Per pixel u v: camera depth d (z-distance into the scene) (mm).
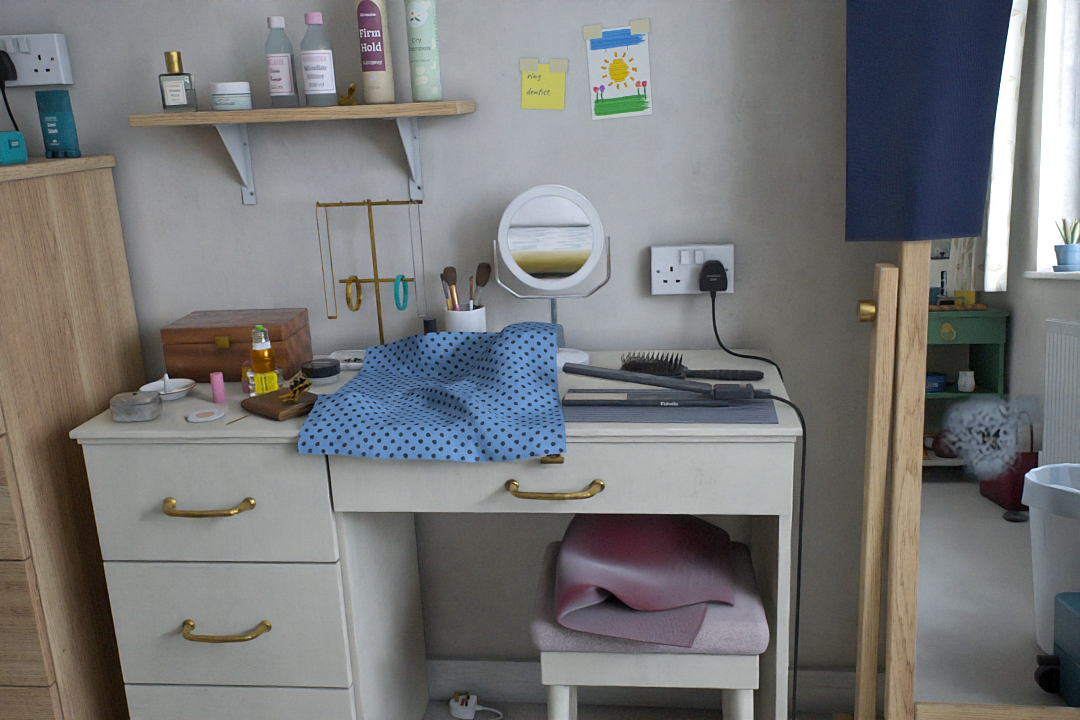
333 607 1546
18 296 1565
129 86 1805
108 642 1806
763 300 1777
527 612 2009
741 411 1438
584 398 1491
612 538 1593
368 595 1650
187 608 1578
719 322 1797
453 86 1737
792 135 1693
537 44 1701
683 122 1708
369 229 1767
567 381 1639
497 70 1720
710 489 1418
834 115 1676
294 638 1570
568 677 1504
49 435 1638
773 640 1538
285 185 1822
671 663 1479
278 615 1562
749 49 1663
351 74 1752
